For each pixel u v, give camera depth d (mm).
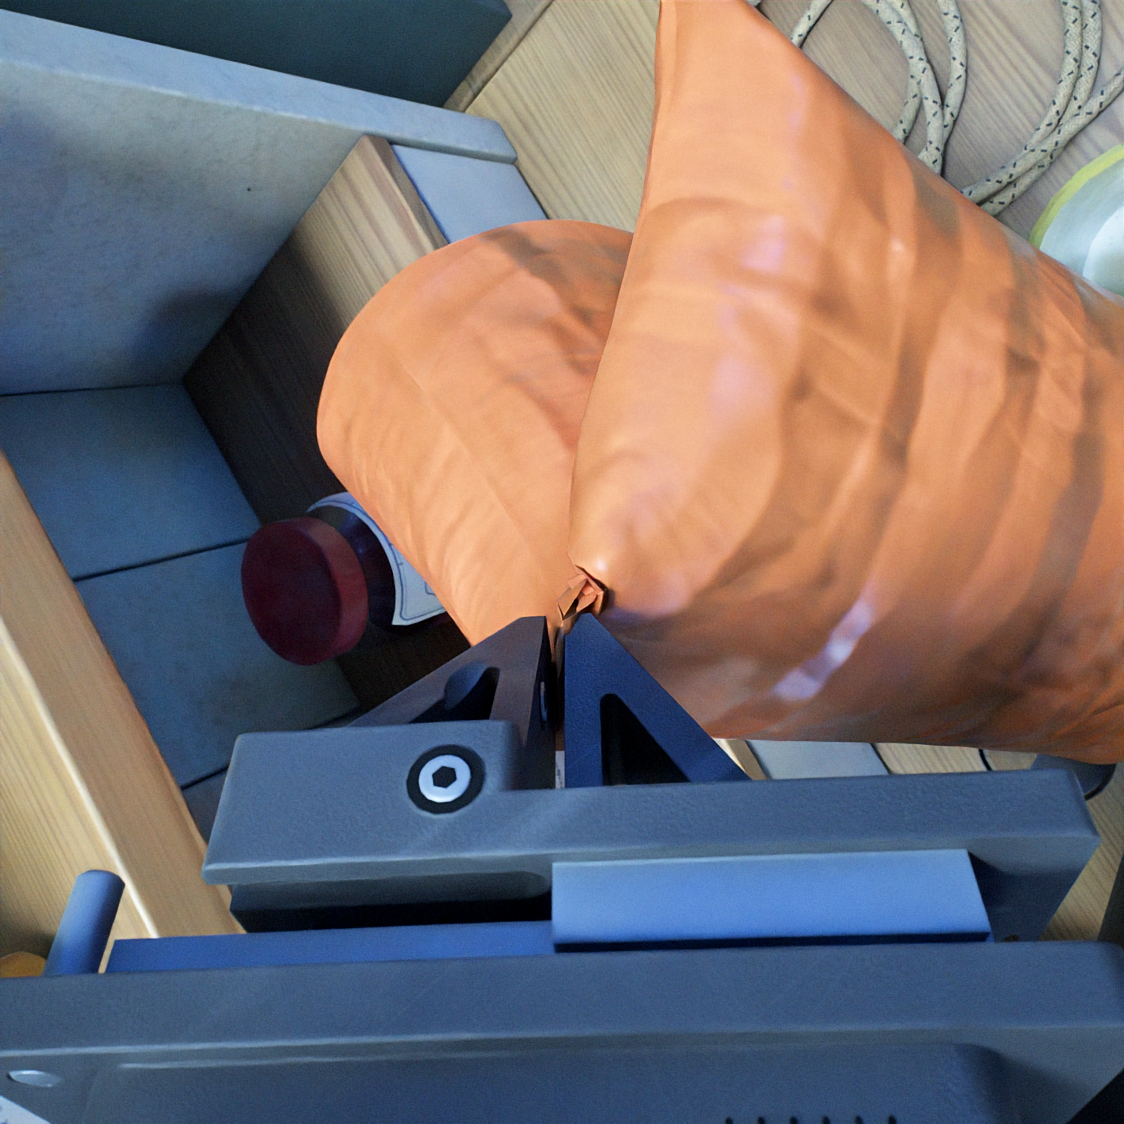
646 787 102
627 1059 88
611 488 159
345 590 376
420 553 223
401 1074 89
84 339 475
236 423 535
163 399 541
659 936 94
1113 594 233
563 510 177
